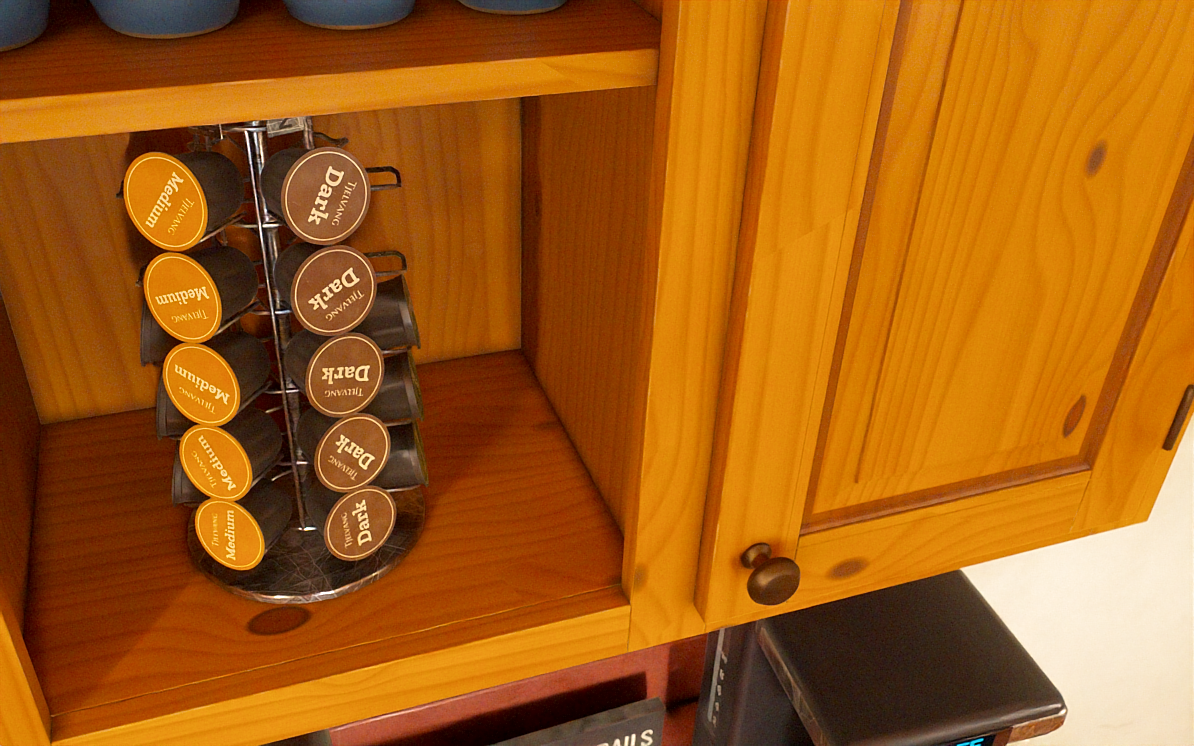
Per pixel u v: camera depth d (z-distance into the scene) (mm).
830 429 647
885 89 530
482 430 836
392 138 795
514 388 884
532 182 819
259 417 647
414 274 861
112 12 492
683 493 654
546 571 714
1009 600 1417
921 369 636
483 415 852
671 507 657
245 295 587
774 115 510
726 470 627
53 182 732
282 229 804
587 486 786
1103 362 697
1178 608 1579
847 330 609
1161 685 1693
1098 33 547
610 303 695
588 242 717
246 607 680
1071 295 645
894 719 823
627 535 677
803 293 574
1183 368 720
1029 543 805
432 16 545
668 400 610
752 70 515
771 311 574
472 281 882
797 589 709
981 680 856
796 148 523
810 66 502
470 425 841
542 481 789
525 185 838
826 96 513
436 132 804
